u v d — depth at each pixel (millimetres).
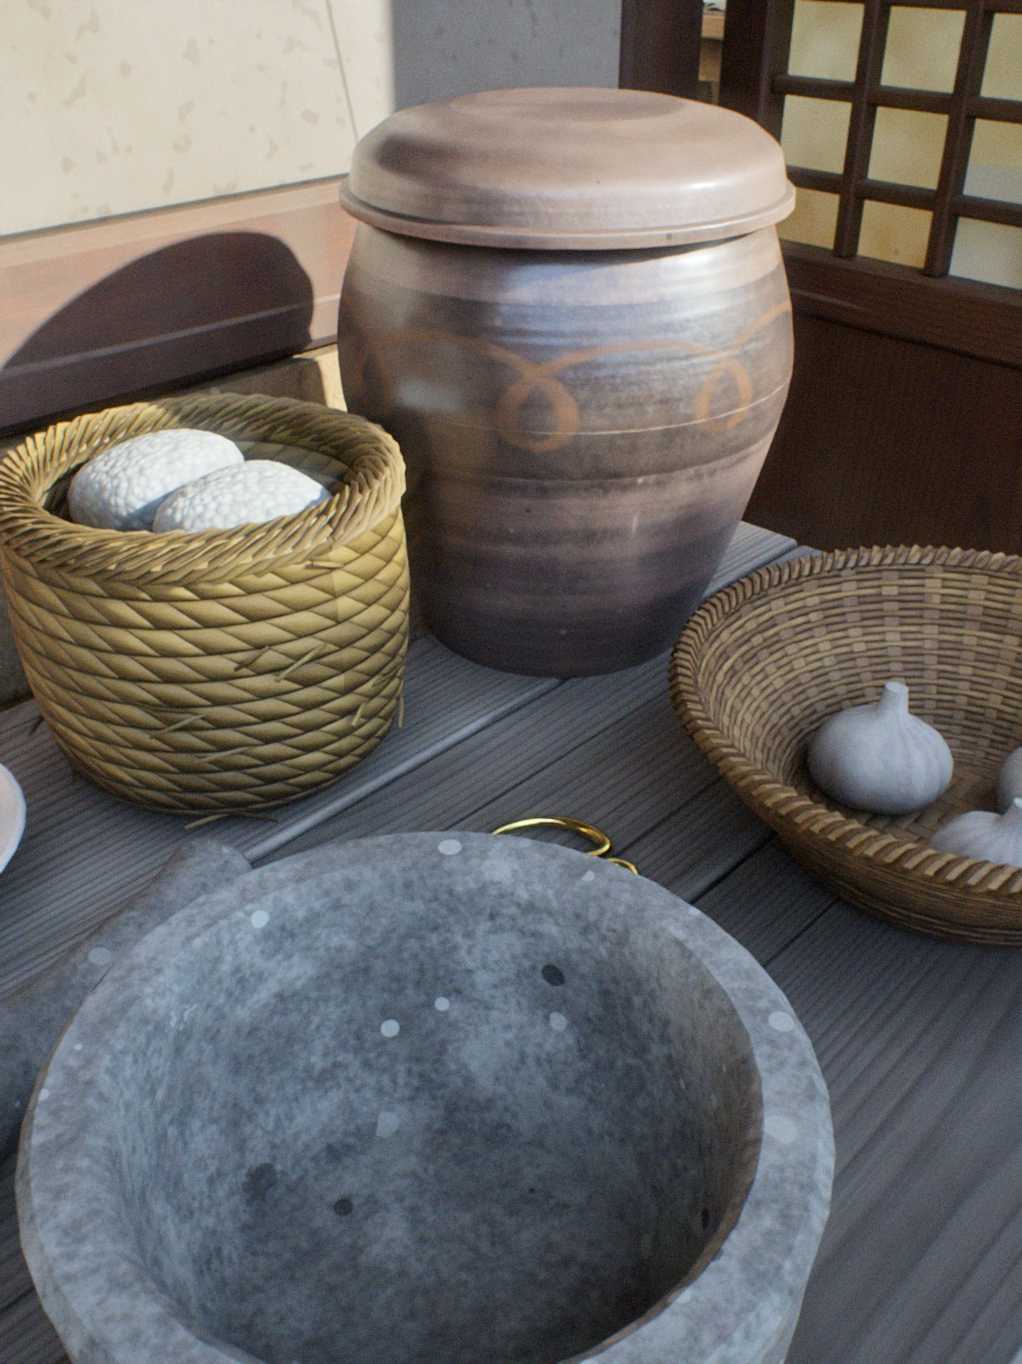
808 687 567
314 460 580
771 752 535
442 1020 354
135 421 568
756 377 557
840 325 953
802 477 1029
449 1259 327
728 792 559
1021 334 843
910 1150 401
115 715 493
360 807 551
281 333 739
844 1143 403
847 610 581
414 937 342
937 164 876
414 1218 337
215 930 313
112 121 636
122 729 496
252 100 688
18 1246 373
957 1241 374
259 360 741
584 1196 341
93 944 431
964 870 396
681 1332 225
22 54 593
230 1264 320
